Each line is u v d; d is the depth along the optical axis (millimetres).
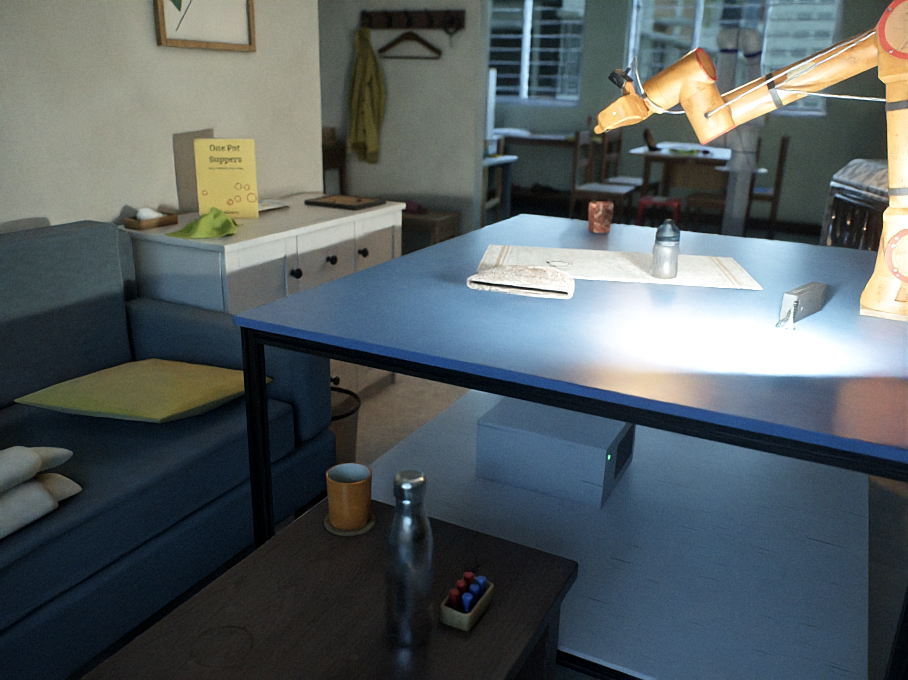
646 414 1241
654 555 1729
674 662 1409
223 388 1818
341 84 4902
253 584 1236
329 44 4863
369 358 1471
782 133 6794
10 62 2063
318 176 3320
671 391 1250
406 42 4619
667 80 1680
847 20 6347
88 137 2308
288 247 2466
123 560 1558
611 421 2011
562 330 1543
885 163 2850
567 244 2370
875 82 6376
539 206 8004
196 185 2717
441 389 3228
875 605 1946
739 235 5258
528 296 1781
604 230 2568
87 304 2055
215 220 2371
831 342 1516
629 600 1575
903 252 1522
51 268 1943
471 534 1390
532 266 1936
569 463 1911
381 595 1219
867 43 1588
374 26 4667
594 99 7460
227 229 2333
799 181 6837
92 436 1765
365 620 1161
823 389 1276
